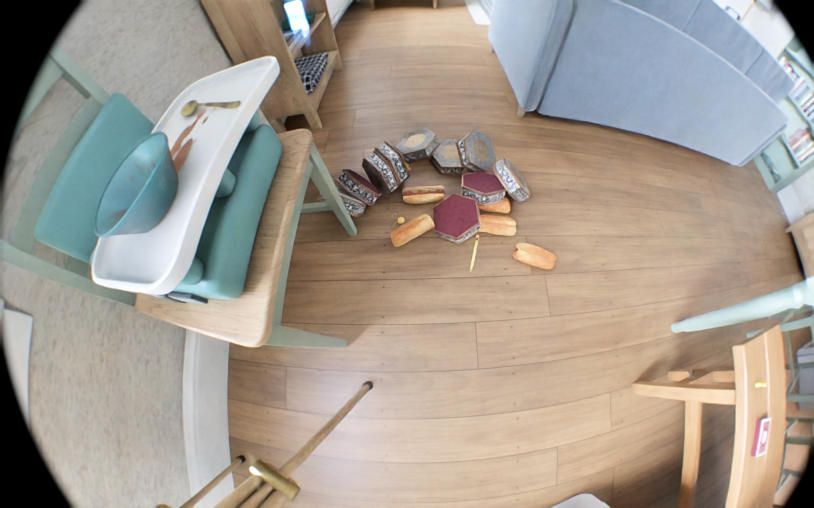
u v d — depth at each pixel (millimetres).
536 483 584
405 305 789
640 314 762
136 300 324
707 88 614
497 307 785
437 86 1171
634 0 475
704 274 809
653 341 724
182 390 497
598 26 557
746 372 264
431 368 724
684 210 928
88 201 176
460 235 790
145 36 267
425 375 717
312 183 955
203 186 179
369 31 1480
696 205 944
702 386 401
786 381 539
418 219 817
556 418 658
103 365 267
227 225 286
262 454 608
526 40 784
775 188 1024
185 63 442
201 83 266
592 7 497
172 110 248
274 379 701
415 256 844
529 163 985
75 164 143
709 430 562
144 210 151
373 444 642
